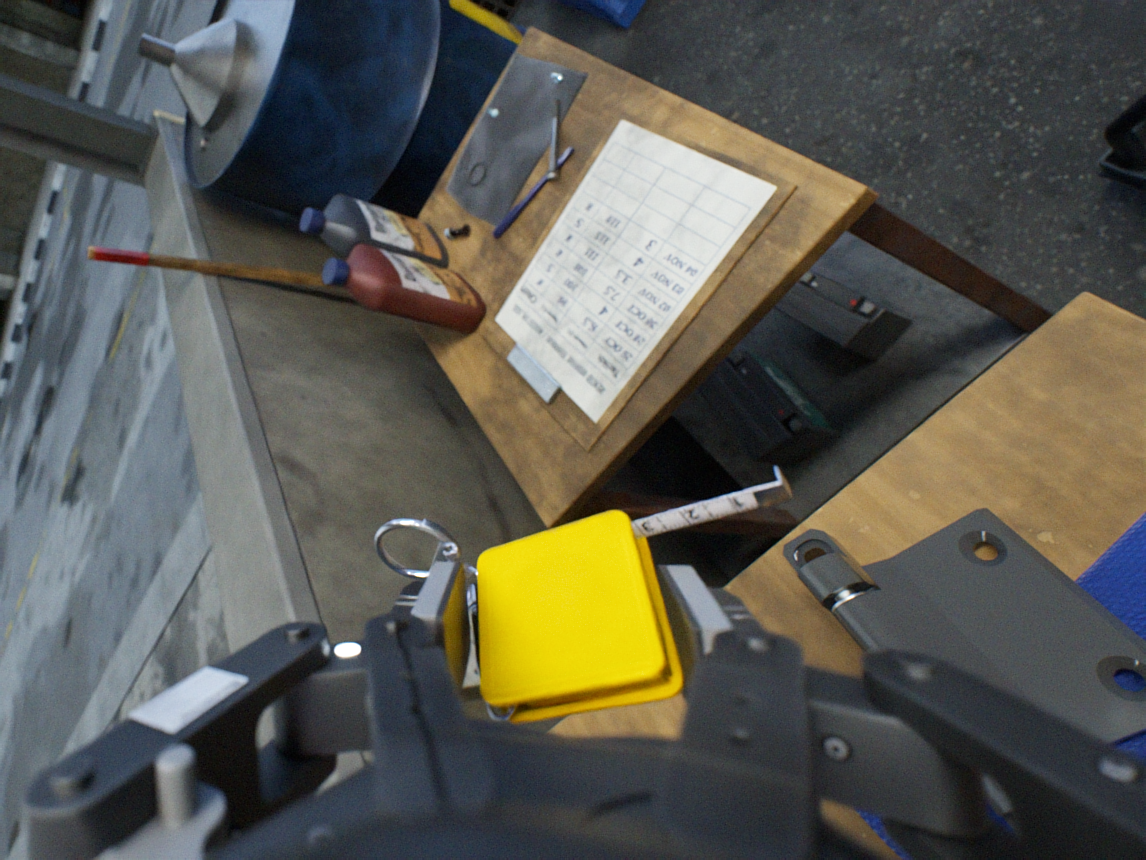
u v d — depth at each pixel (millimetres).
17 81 1610
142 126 1749
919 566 322
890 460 355
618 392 674
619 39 1585
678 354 631
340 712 116
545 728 703
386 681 92
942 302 874
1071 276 857
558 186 807
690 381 622
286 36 1065
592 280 730
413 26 1187
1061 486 300
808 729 83
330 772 117
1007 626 292
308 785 112
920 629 305
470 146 972
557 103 826
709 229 624
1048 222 886
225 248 1304
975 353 836
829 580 328
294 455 884
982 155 959
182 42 1314
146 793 85
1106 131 712
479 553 891
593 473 686
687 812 59
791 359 1018
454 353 913
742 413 965
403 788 66
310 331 1184
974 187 959
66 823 78
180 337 1186
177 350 1187
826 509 375
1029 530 306
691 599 125
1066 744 74
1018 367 319
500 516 983
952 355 855
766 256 579
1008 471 315
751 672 86
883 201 1053
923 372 877
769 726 74
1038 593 289
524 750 83
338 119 1167
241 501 825
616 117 746
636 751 81
